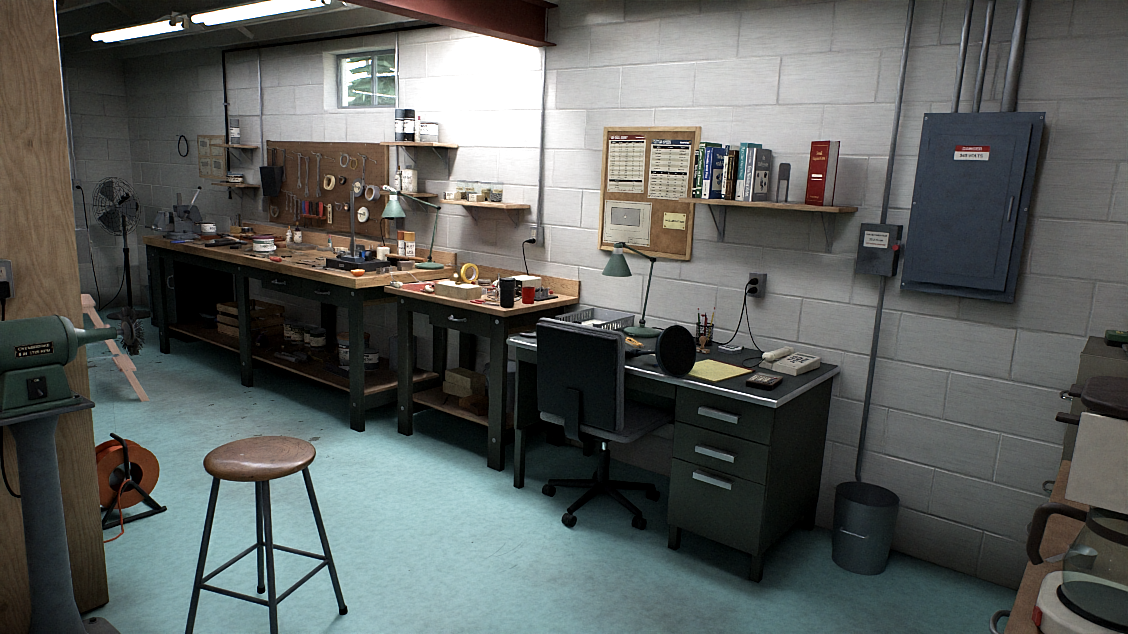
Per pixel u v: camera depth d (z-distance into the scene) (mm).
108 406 4472
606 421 3024
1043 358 2688
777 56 3147
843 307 3111
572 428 3113
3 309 2095
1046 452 2722
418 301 3971
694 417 2866
